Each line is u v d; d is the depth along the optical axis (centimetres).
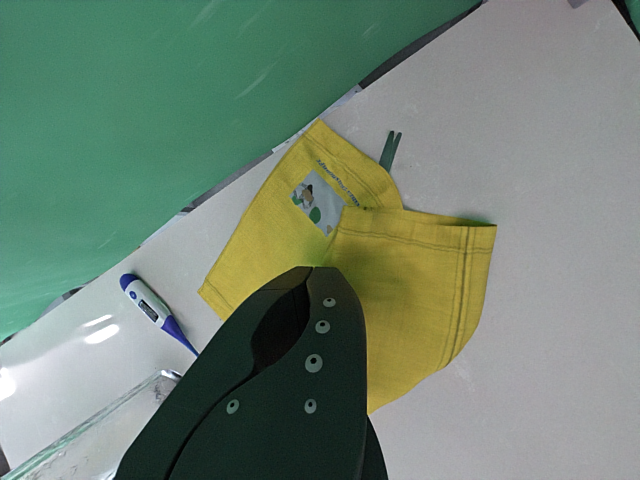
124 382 24.3
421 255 15.8
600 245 13.6
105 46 7.5
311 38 11.0
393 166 16.3
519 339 15.0
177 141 13.1
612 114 13.1
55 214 13.5
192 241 21.0
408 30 14.3
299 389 6.2
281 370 6.8
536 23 13.7
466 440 16.2
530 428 15.1
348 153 16.6
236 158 17.6
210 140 14.3
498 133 14.6
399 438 17.4
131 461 5.0
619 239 13.4
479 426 15.9
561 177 13.9
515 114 14.3
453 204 15.5
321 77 13.8
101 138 10.6
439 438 16.6
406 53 94.8
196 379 6.7
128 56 8.1
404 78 15.7
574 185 13.8
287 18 9.6
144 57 8.3
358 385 6.2
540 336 14.7
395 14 12.6
